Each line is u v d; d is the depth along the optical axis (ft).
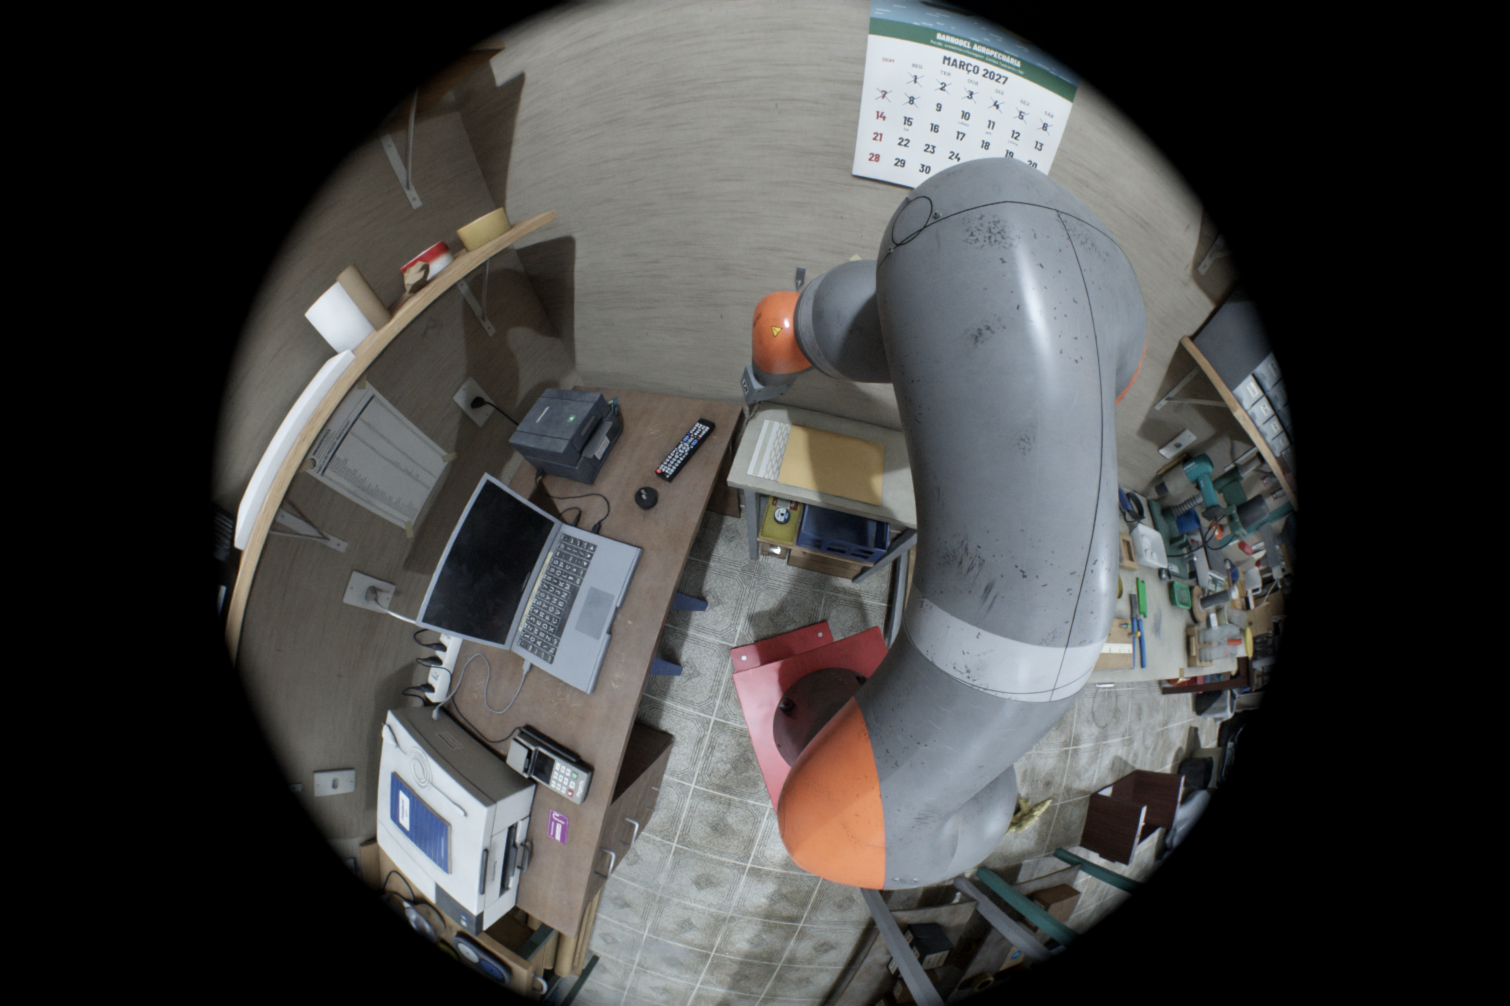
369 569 1.157
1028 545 0.311
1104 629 0.283
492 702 1.578
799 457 2.321
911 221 0.283
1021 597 0.330
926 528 0.487
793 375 1.650
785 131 0.861
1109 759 2.436
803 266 1.585
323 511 0.801
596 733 1.559
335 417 0.794
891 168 0.899
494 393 2.038
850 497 2.275
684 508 2.276
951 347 0.302
